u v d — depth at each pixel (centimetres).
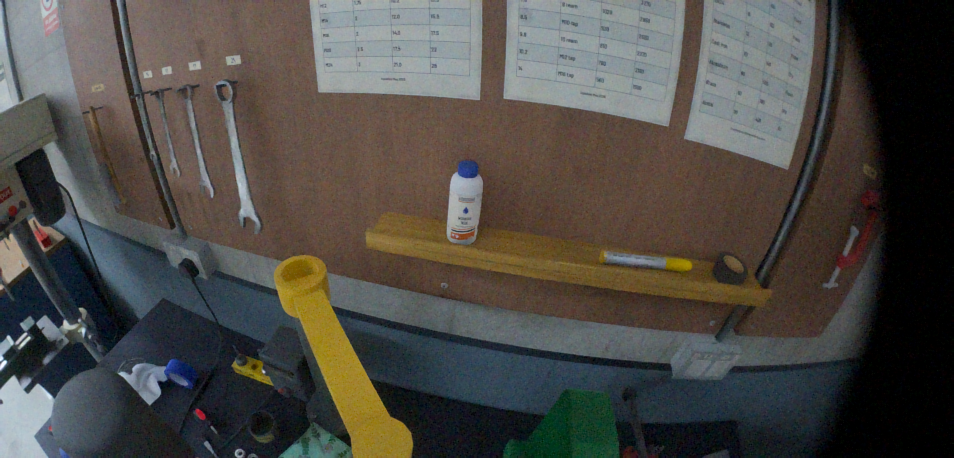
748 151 25.2
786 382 33.8
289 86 46.9
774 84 19.5
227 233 69.8
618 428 58.9
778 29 16.0
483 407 72.4
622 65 29.4
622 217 37.9
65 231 134.5
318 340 41.5
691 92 26.7
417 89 40.6
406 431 29.5
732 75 22.7
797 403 32.7
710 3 20.4
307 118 48.6
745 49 20.2
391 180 48.8
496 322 58.4
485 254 40.3
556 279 38.1
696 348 40.1
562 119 35.6
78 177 96.4
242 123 53.4
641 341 48.2
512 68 35.0
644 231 37.3
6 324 96.5
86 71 63.1
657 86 28.5
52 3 59.6
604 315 46.1
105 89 63.2
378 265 58.1
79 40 58.9
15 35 75.7
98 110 68.1
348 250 58.9
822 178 18.5
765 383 37.6
